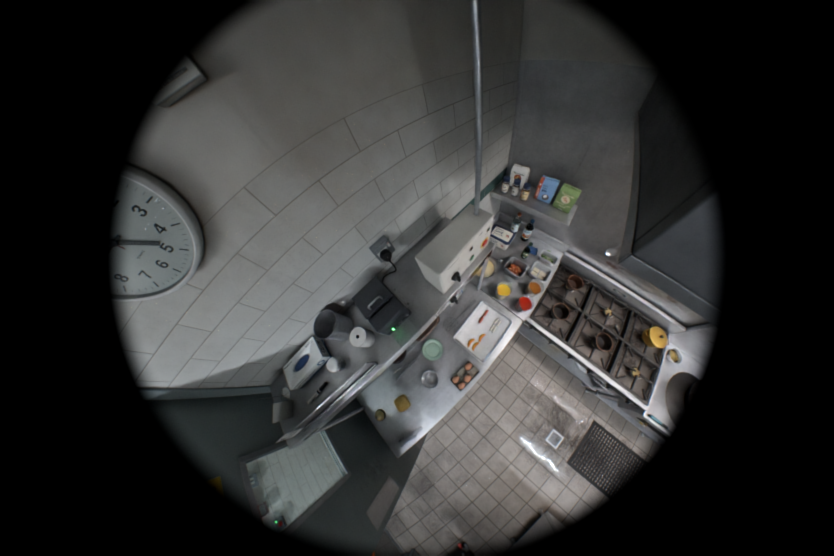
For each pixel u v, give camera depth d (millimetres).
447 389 980
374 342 637
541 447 1073
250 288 386
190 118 150
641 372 707
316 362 576
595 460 835
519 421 1271
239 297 370
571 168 805
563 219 898
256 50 159
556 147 791
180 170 174
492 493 949
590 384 1118
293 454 1037
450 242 569
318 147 341
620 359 810
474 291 1310
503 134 872
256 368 521
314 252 492
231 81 163
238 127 211
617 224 769
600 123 537
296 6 147
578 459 897
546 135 786
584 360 879
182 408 292
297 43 189
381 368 578
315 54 219
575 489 760
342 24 206
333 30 206
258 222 331
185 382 308
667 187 133
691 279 110
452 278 614
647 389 637
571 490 767
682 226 100
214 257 284
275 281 437
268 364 561
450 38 349
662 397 569
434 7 266
